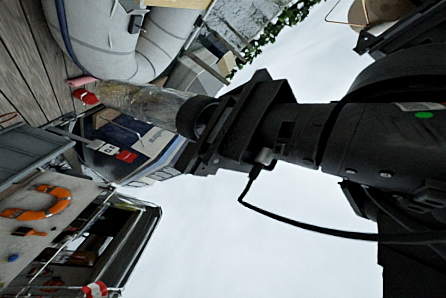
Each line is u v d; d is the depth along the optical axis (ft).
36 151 3.293
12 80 2.511
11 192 5.631
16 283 8.793
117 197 13.178
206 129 0.364
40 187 6.064
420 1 0.707
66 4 1.724
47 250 11.919
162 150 9.344
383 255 0.317
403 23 0.714
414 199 0.175
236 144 0.300
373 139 0.187
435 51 0.250
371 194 0.230
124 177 14.615
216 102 0.501
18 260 5.169
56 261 10.297
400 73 0.236
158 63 4.161
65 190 6.451
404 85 0.239
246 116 0.322
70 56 2.387
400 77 0.232
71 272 10.144
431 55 0.246
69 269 10.155
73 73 3.433
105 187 7.430
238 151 0.289
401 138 0.172
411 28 0.702
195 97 0.485
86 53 2.308
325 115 0.235
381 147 0.182
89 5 1.734
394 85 0.245
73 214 6.473
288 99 0.403
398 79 0.236
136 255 7.339
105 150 4.743
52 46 2.586
